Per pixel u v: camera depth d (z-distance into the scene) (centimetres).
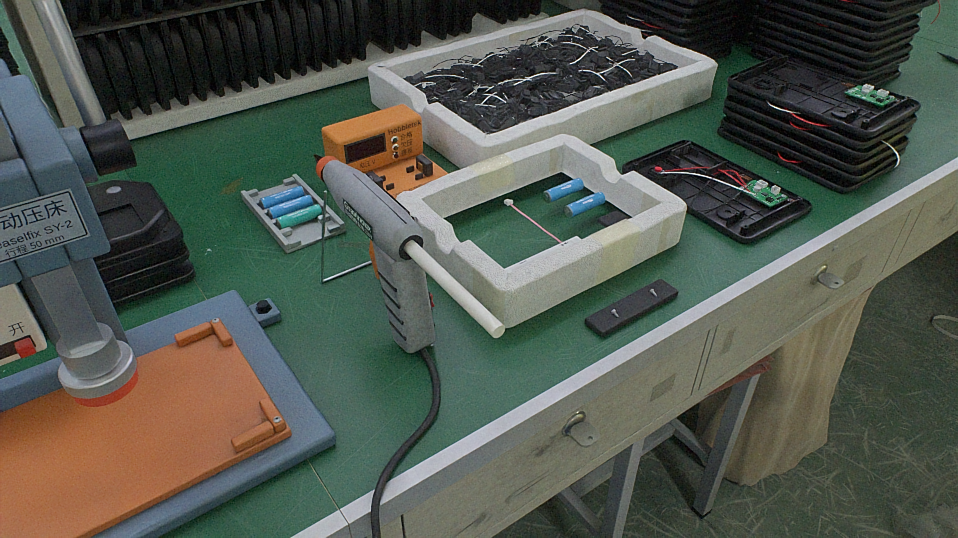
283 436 52.8
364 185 58.7
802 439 130.5
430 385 59.1
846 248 79.5
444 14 109.8
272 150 89.9
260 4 92.7
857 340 170.0
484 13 120.9
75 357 43.4
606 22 110.6
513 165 78.5
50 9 39.9
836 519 133.1
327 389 58.8
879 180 84.3
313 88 102.6
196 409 54.3
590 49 104.1
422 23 108.8
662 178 83.6
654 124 95.5
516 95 90.7
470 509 59.4
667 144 91.2
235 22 92.9
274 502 50.5
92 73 85.3
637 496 136.6
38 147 36.6
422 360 61.4
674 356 67.6
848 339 122.9
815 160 83.5
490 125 86.5
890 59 101.4
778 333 81.0
